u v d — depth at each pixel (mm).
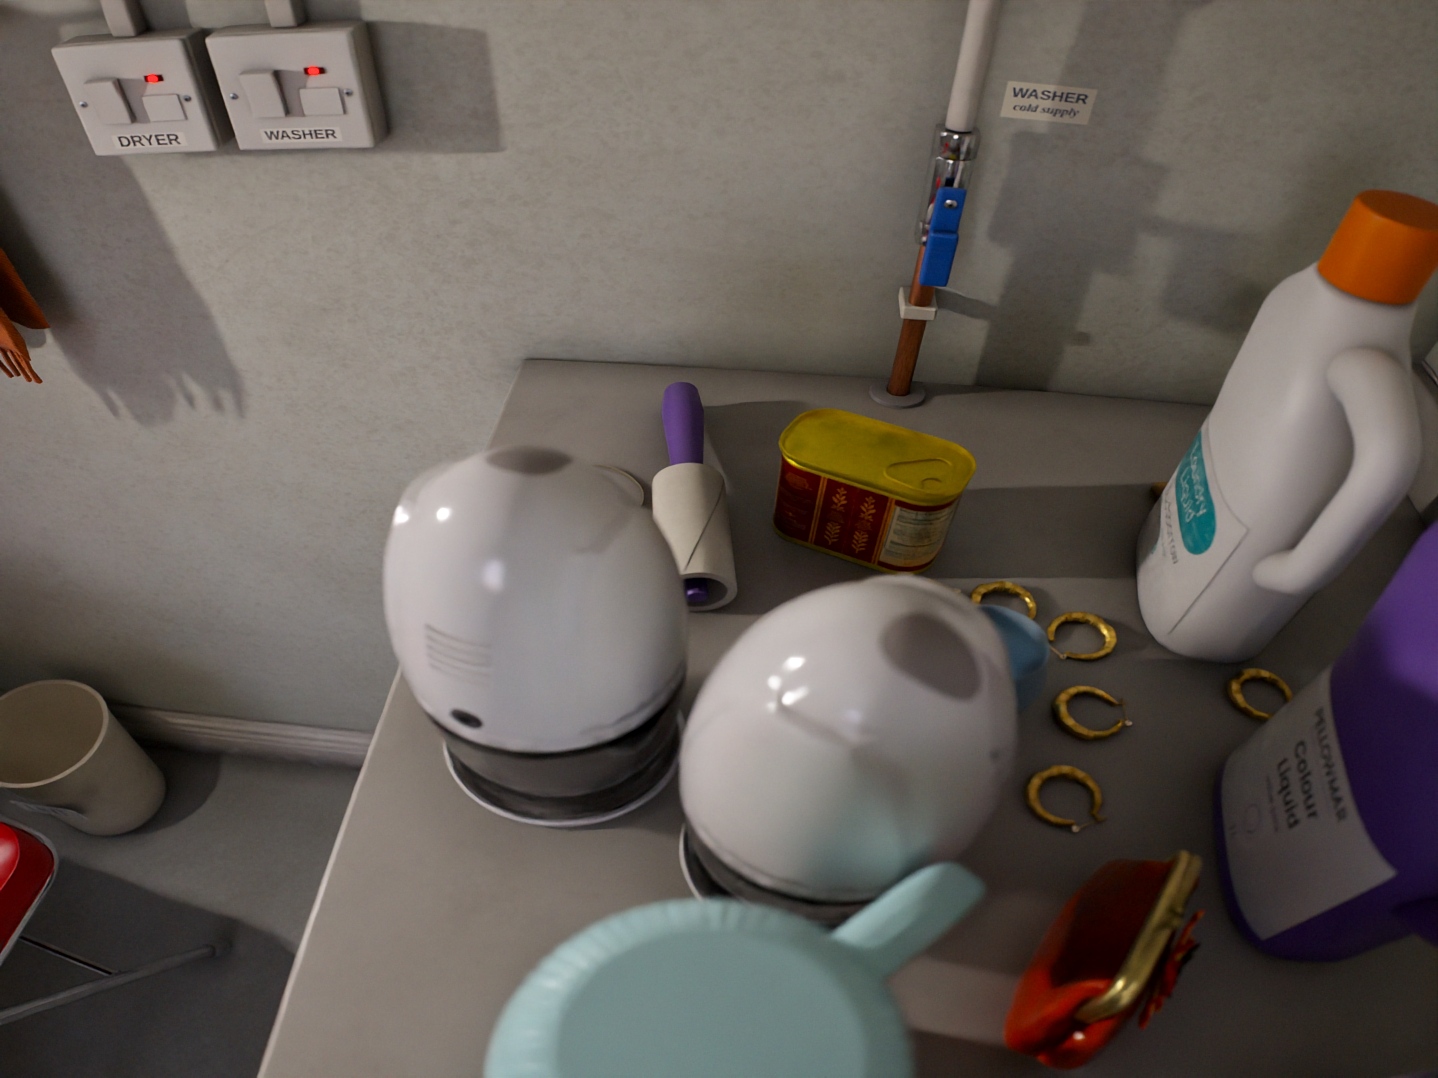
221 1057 1142
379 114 562
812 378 722
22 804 1239
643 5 501
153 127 556
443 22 517
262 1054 1148
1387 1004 392
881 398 701
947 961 418
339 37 501
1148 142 539
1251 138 525
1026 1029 364
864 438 555
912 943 269
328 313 719
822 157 576
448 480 334
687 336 712
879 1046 202
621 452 662
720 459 657
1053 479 646
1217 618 499
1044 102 526
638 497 631
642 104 556
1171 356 677
